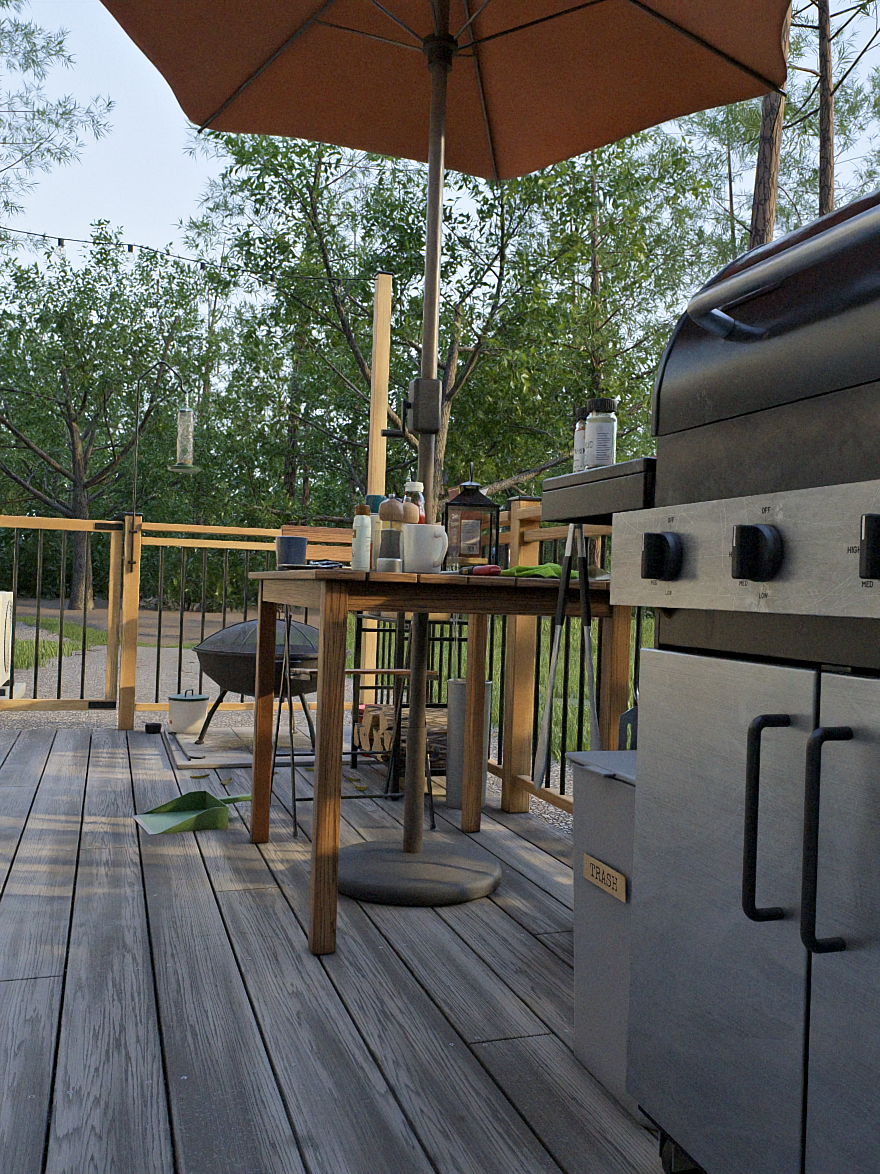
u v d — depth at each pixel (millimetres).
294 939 1894
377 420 4794
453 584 1902
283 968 1749
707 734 1025
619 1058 1318
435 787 3394
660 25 2548
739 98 2700
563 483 1418
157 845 2529
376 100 2904
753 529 888
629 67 2688
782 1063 896
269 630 2585
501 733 3201
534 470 20777
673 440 1149
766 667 937
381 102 2912
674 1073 1061
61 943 1831
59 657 4361
